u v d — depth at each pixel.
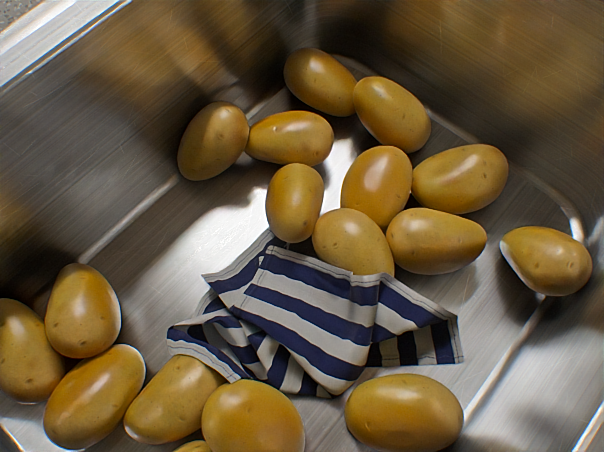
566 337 0.333
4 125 0.309
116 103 0.368
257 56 0.462
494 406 0.359
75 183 0.382
